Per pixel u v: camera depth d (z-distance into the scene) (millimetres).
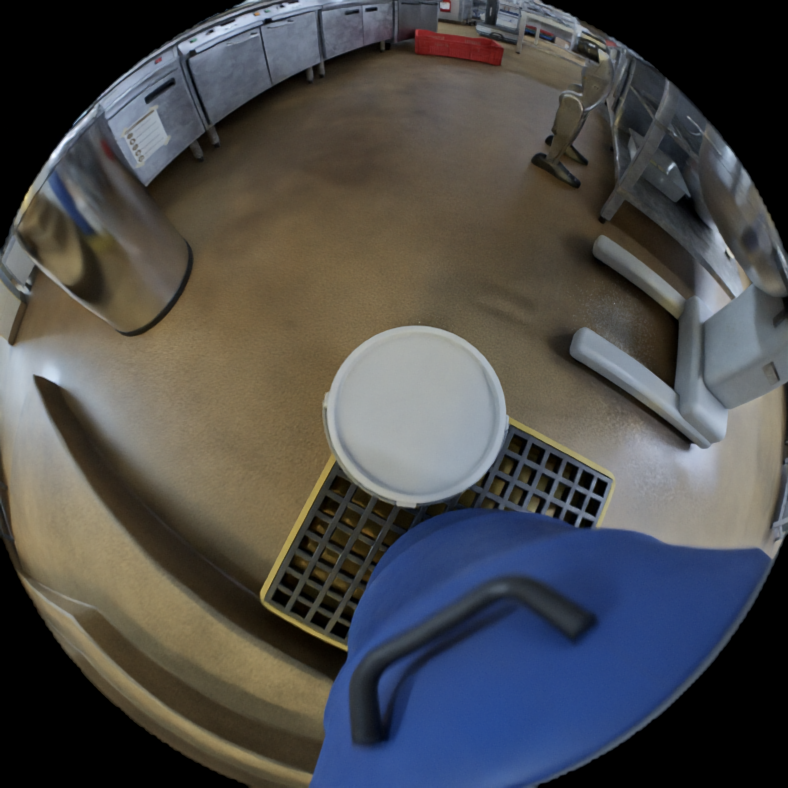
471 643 127
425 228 853
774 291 179
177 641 444
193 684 409
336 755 78
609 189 943
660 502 666
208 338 777
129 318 699
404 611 204
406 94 1083
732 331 475
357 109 1039
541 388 744
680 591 72
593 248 801
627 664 54
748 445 687
